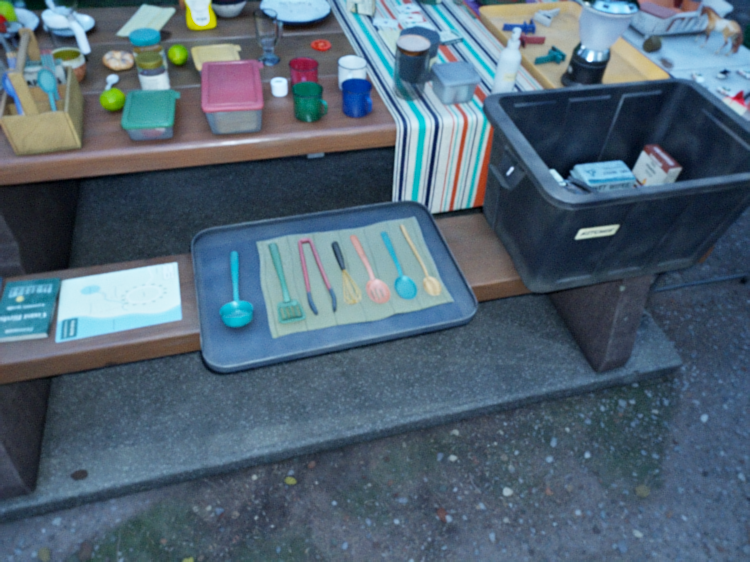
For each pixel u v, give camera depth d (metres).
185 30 1.881
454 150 1.679
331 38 1.908
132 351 1.409
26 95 1.270
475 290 1.604
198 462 1.697
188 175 2.638
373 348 2.024
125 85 1.618
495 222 1.718
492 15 2.086
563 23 2.101
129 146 1.419
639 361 2.060
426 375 1.959
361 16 2.042
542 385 1.960
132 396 1.834
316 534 1.661
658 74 1.806
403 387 1.920
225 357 1.352
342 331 1.427
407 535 1.676
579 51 1.684
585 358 2.051
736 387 2.112
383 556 1.632
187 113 1.539
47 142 1.363
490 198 1.703
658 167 1.716
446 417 1.895
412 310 1.486
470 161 1.728
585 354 2.045
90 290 1.486
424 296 1.523
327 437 1.782
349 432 1.796
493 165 1.631
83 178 2.576
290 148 1.527
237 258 1.564
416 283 1.555
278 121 1.540
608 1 1.548
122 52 1.691
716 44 2.380
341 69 1.622
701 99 1.630
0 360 1.326
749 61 2.285
